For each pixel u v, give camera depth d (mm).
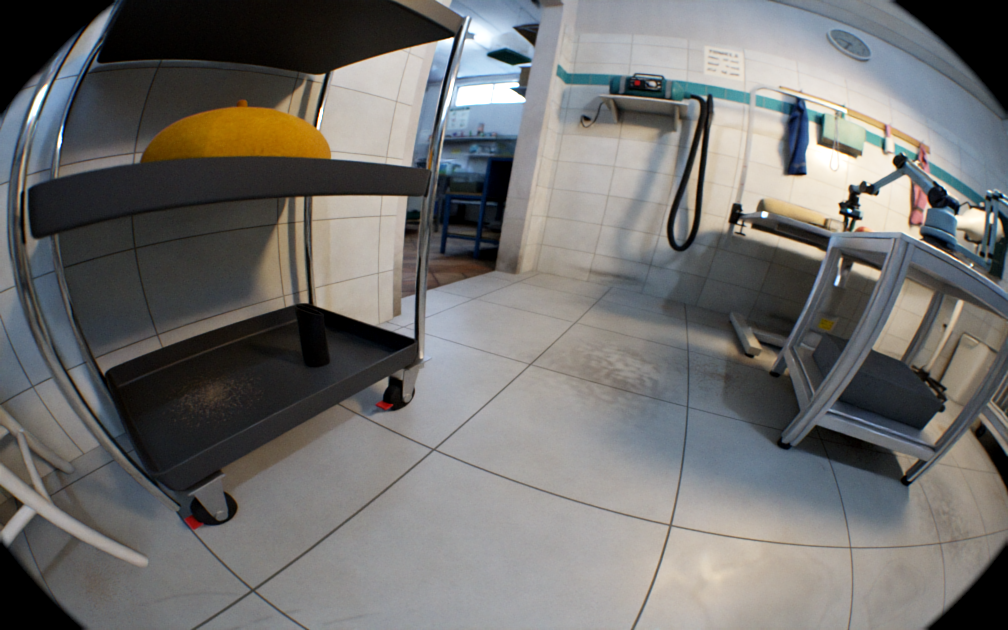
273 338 587
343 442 508
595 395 745
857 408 487
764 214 813
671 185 1427
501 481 474
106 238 269
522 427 613
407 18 226
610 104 1214
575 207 1693
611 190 1570
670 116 1242
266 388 434
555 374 822
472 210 4713
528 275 1830
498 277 1713
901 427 397
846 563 217
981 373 547
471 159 4342
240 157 194
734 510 405
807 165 1044
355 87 527
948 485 262
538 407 681
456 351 885
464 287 1473
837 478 438
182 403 351
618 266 1739
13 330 127
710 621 199
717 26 779
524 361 872
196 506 249
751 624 171
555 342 1008
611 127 1400
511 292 1471
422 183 414
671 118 1246
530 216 1683
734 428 638
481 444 555
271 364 499
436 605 247
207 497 257
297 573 248
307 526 328
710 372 906
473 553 336
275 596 201
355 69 489
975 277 198
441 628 212
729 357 1030
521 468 507
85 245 236
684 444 585
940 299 465
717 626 186
